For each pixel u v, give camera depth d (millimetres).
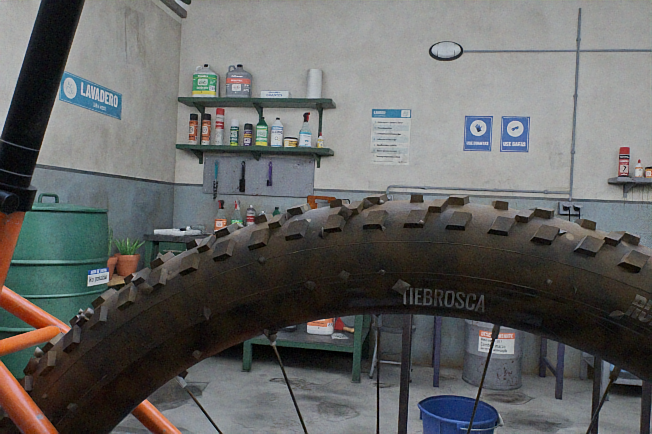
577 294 315
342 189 4159
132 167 3751
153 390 378
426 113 4050
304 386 3381
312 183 4181
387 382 3540
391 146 4092
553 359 3900
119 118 3559
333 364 3904
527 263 317
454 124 4016
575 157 3873
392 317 3620
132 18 3661
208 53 4341
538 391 3499
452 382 3606
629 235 321
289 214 355
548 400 3330
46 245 2263
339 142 4162
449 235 325
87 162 3250
